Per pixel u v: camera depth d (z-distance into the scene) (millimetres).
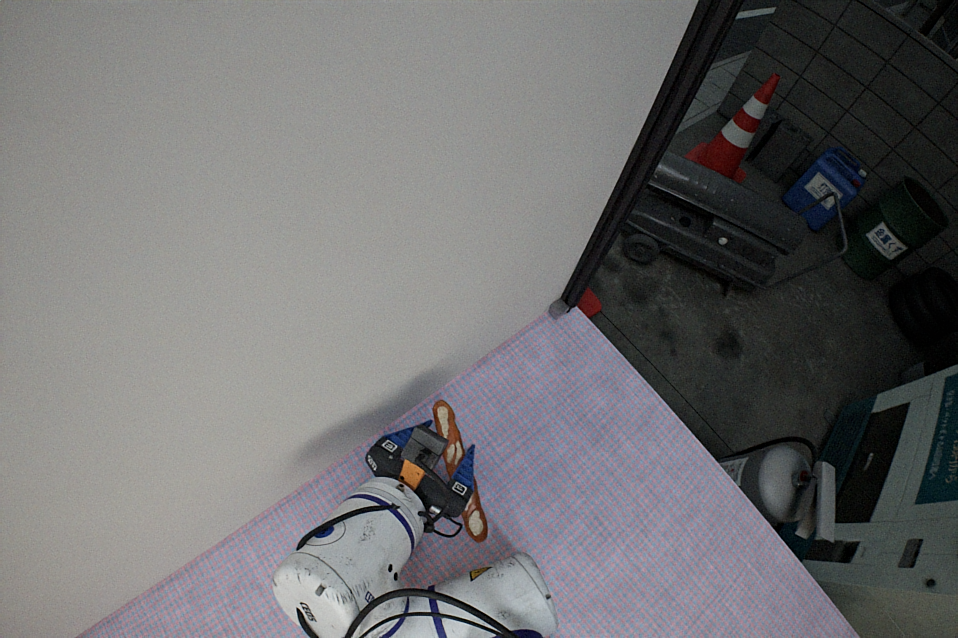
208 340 212
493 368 703
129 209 124
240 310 214
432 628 323
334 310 285
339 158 184
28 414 140
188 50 99
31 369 129
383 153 201
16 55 62
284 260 211
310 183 183
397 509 382
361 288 288
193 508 367
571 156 342
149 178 122
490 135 247
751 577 545
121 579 367
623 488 617
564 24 202
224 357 234
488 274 430
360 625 275
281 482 503
